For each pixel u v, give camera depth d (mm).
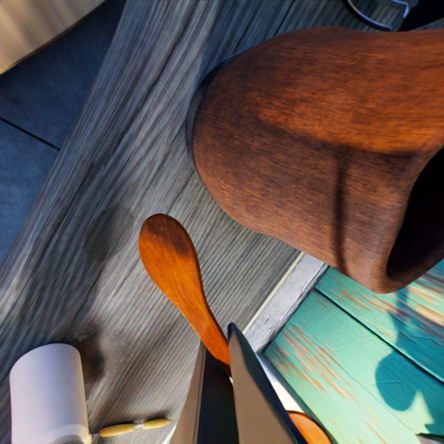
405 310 326
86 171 224
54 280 254
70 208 231
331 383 355
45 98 949
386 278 142
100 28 937
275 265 400
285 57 160
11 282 238
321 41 158
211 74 218
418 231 184
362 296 358
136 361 357
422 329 313
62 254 246
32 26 226
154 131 233
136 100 217
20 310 253
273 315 423
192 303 115
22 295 247
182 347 388
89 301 282
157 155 244
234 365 112
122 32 209
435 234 178
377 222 117
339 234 136
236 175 177
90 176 227
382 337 334
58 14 229
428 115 104
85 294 276
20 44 227
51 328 277
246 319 431
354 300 363
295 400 373
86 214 239
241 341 123
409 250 179
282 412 120
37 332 272
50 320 272
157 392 410
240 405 98
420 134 100
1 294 240
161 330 352
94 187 232
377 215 115
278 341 416
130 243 272
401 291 333
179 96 230
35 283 248
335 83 137
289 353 400
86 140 214
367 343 341
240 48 235
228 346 124
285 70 156
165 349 373
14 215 1067
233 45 231
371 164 111
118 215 253
